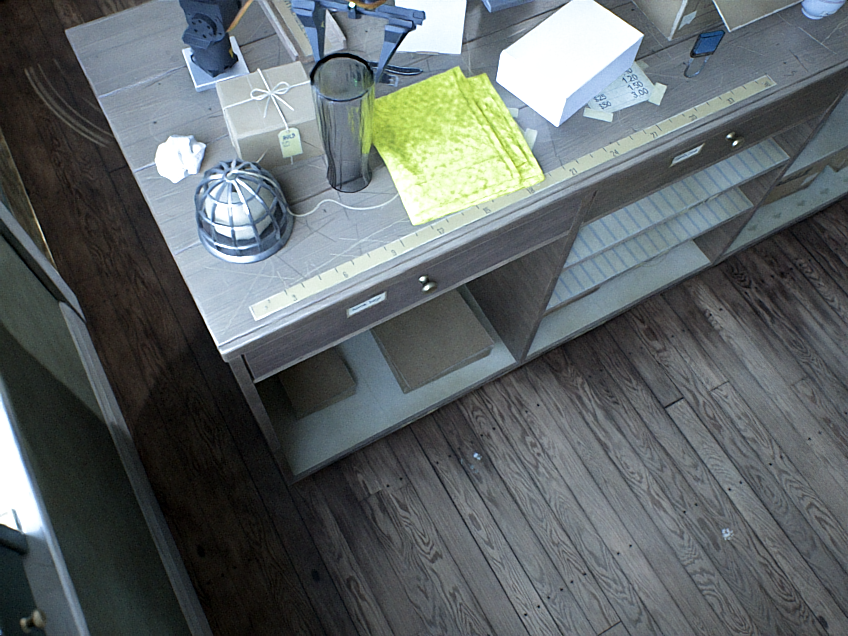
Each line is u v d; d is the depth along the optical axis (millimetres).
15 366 1220
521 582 1762
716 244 1981
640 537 1818
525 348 1796
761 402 1982
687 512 1848
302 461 1755
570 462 1892
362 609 1723
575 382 1987
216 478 1841
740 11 1153
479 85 1197
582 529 1821
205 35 1093
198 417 1906
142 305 2037
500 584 1758
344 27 1255
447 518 1820
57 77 2374
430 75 1215
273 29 1246
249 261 1045
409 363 1821
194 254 1054
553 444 1911
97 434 1583
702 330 2068
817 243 2208
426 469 1870
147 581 1398
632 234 1527
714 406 1972
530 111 1190
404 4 1145
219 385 1946
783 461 1914
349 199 1104
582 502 1849
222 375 1958
